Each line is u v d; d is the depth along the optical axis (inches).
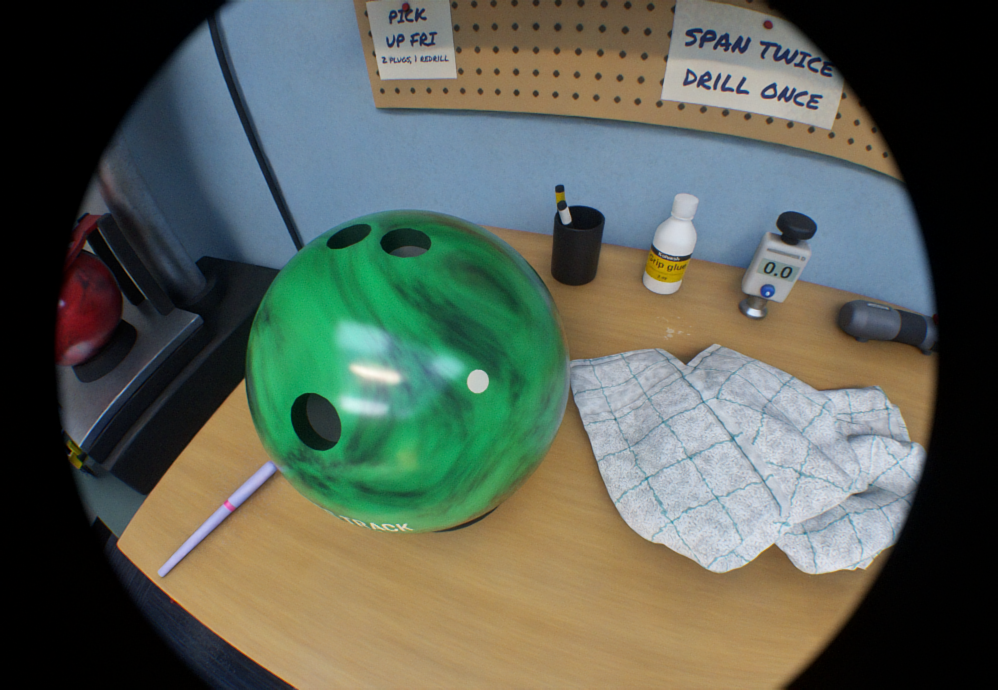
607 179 20.84
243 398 16.60
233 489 13.72
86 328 20.64
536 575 11.51
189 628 38.08
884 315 15.59
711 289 19.88
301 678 9.68
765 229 19.55
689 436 12.13
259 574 11.68
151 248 26.22
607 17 14.76
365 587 11.44
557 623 10.58
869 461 11.69
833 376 15.71
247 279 34.19
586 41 15.75
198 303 30.19
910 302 18.53
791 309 18.63
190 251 41.61
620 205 21.67
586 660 9.89
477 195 24.38
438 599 11.17
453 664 9.99
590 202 22.17
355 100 22.14
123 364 24.29
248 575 11.65
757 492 10.36
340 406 6.58
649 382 14.82
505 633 10.48
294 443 7.04
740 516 10.05
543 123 19.80
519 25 16.11
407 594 11.29
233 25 20.13
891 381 15.25
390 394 6.55
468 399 6.92
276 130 25.53
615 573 11.39
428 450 6.86
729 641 9.80
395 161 24.50
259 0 18.56
